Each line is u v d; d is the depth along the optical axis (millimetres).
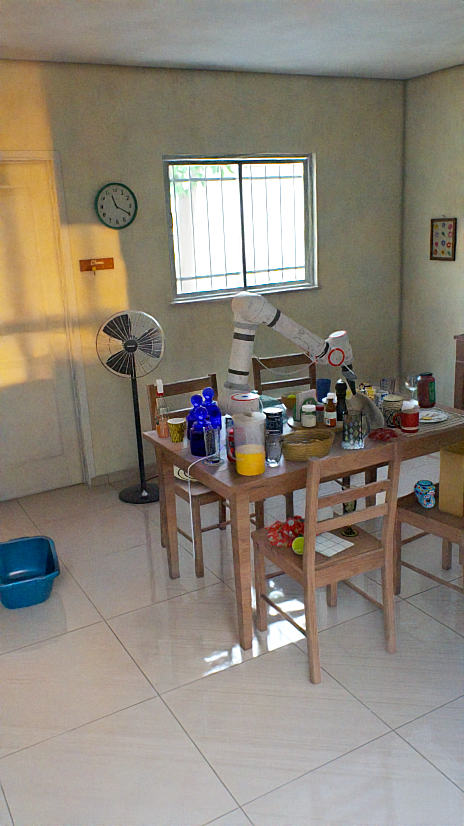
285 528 2839
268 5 3173
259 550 2899
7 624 3174
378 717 2479
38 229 4307
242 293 3027
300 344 2978
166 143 4495
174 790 2213
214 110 4604
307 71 4742
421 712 2491
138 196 4481
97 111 4246
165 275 4687
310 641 2626
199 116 4563
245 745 2381
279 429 3166
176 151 4539
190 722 2501
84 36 3537
